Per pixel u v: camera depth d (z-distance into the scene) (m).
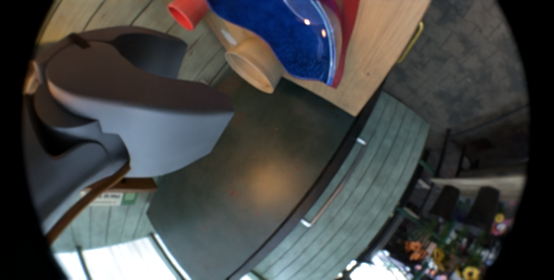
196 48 0.487
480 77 0.322
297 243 1.069
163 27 0.332
